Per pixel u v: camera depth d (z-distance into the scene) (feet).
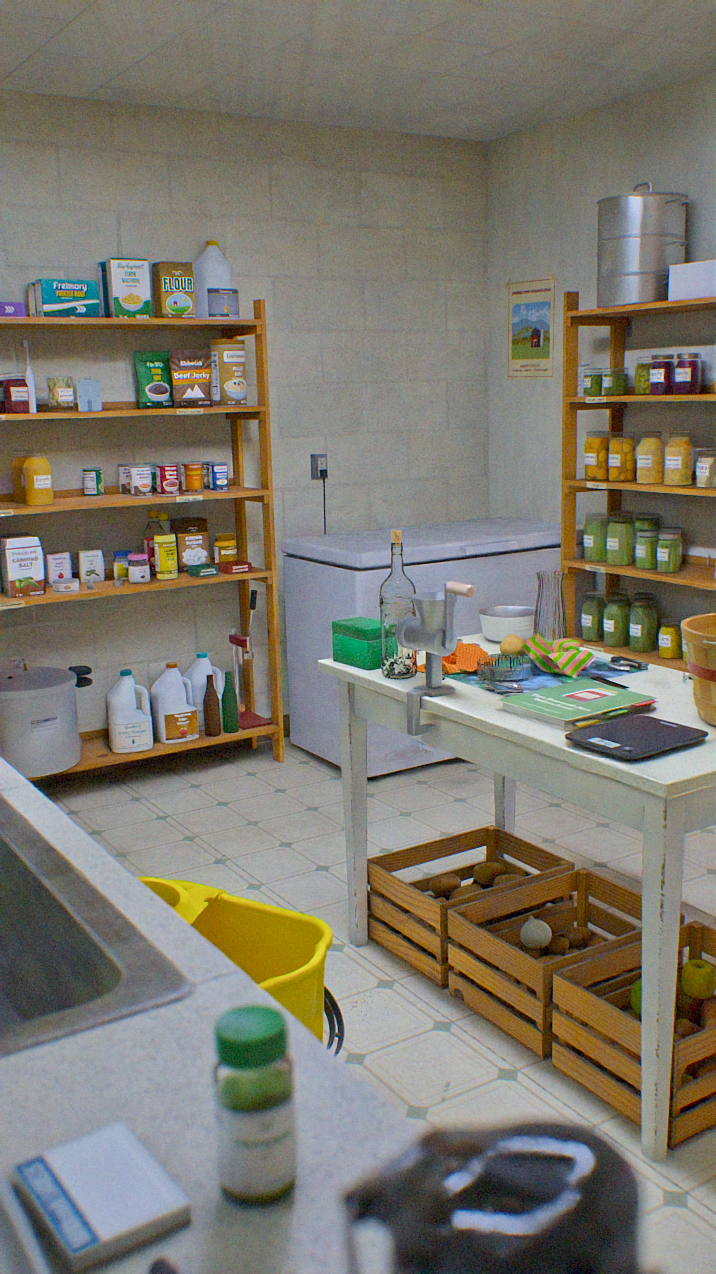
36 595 12.847
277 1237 2.244
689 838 11.897
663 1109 6.933
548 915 9.365
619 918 9.177
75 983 3.706
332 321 15.106
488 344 16.487
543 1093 7.685
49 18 10.249
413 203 15.453
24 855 4.141
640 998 7.954
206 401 13.589
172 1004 3.113
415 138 15.308
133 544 14.166
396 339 15.664
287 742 15.548
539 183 15.174
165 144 13.563
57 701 12.857
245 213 14.224
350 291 15.174
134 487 13.283
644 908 6.715
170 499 13.289
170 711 13.871
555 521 15.794
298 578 14.319
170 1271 2.094
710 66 12.428
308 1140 2.532
